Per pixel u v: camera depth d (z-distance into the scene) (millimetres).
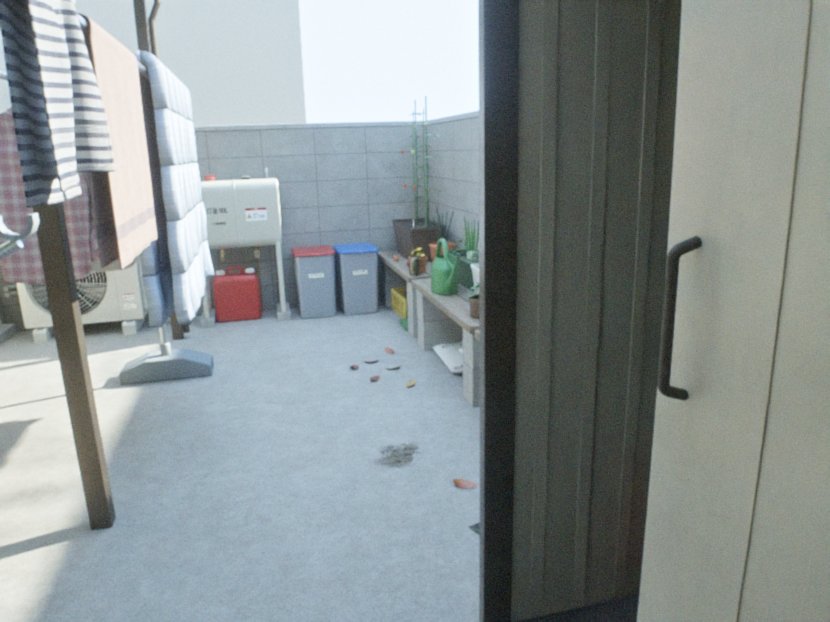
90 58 1552
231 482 2413
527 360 1432
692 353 710
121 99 1692
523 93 1282
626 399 1522
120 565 1925
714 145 645
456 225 4492
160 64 2190
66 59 1119
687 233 700
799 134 539
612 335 1469
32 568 1912
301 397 3240
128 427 2930
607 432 1532
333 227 5041
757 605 636
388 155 5006
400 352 3914
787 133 549
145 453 2666
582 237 1391
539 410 1465
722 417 669
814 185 529
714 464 688
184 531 2099
